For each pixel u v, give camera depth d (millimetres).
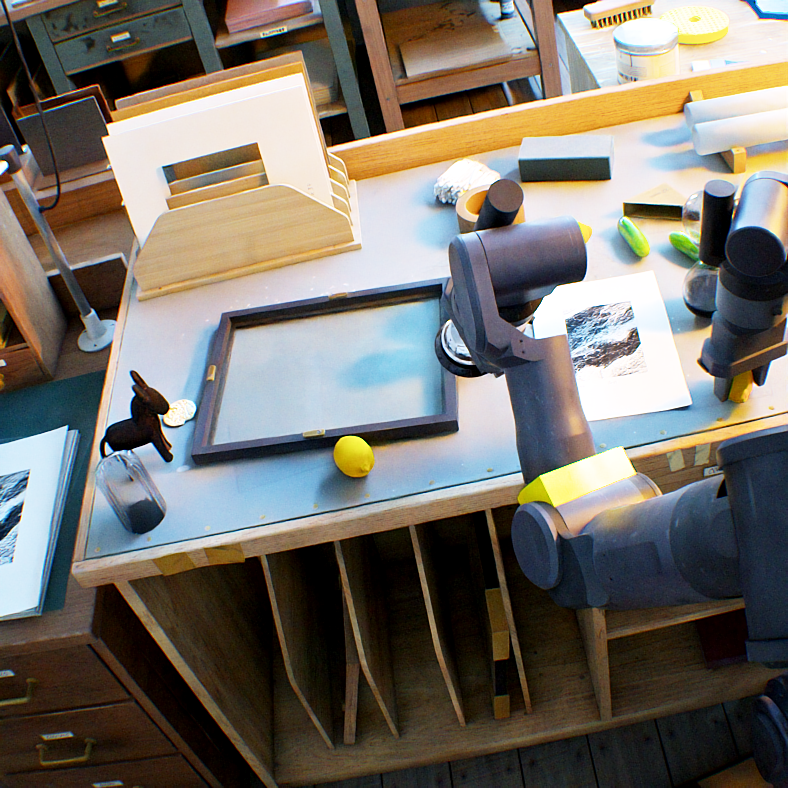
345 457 1220
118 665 1472
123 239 2065
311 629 1854
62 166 2175
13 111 3384
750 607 599
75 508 1525
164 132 1504
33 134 2102
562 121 1722
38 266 1801
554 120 1719
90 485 1340
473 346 894
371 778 1886
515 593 1994
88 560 1241
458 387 1331
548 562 822
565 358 881
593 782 1788
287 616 1684
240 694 1714
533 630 1923
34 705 1531
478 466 1224
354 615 1620
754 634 595
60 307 1874
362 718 1857
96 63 3312
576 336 1355
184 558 1230
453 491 1204
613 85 1841
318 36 4025
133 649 1535
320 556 2076
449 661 1733
